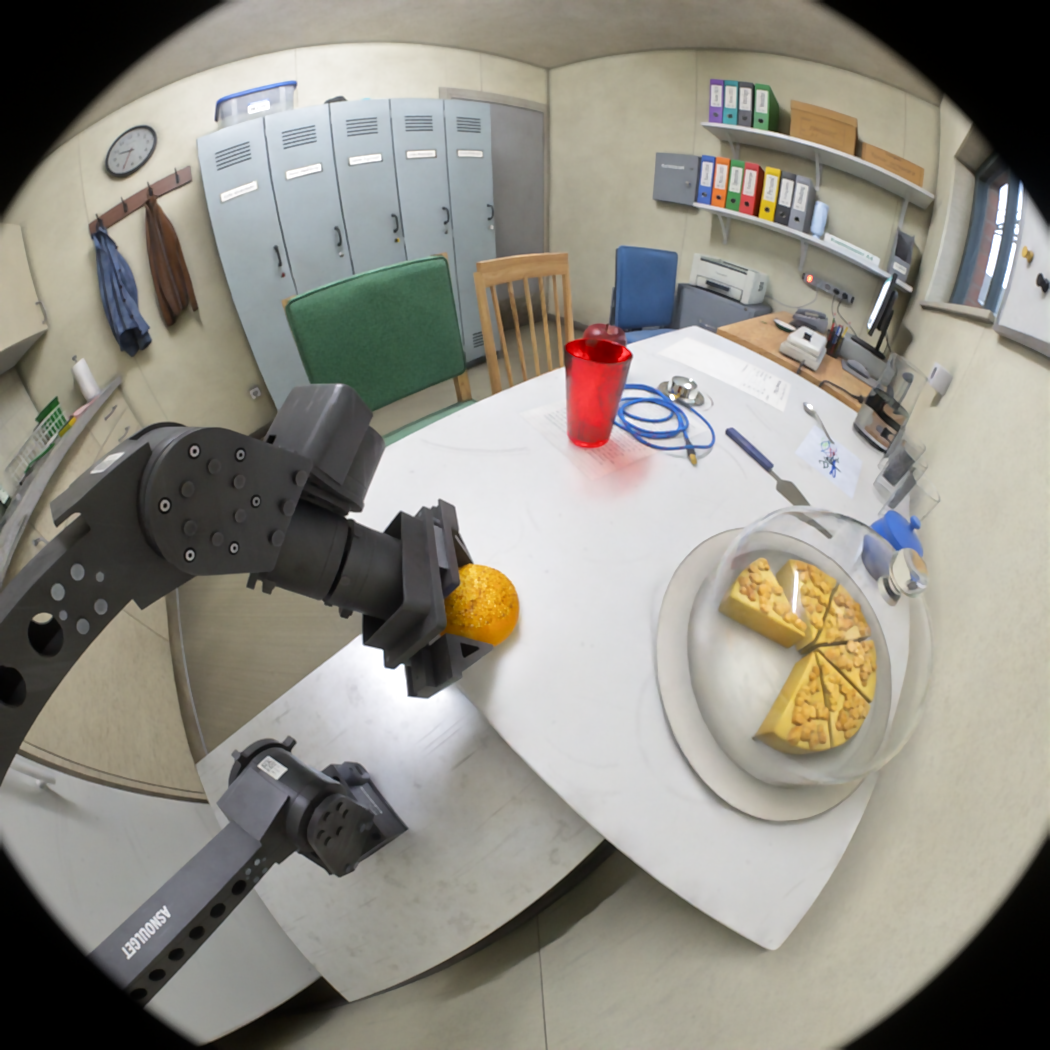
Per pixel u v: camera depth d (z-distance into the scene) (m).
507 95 1.063
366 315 0.644
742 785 0.174
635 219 1.661
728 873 0.137
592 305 2.435
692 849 0.157
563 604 0.293
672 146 1.076
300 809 0.151
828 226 0.820
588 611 0.288
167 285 0.754
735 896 0.122
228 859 0.094
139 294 0.698
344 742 0.332
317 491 0.175
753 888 0.122
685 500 0.369
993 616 0.105
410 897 0.217
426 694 0.213
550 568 0.316
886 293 0.546
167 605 0.942
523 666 0.259
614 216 1.745
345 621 1.045
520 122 1.298
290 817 0.145
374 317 0.660
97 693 0.328
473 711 0.366
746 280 1.182
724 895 0.125
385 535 0.215
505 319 2.596
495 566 0.318
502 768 0.324
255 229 0.772
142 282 0.672
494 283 0.799
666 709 0.220
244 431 1.688
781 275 1.245
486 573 0.275
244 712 0.805
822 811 0.142
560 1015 0.118
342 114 0.576
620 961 0.191
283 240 0.908
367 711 0.360
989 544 0.141
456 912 0.209
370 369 0.733
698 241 1.483
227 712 0.793
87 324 0.514
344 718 0.351
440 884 0.232
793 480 0.395
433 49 0.551
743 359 0.678
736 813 0.169
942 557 0.244
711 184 0.995
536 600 0.296
